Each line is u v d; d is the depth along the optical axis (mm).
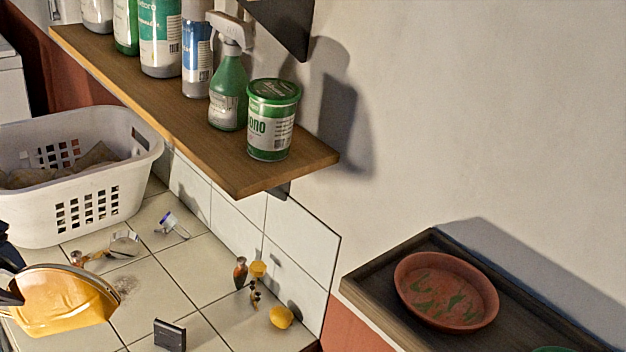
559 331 678
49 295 705
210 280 1266
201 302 1204
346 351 1093
